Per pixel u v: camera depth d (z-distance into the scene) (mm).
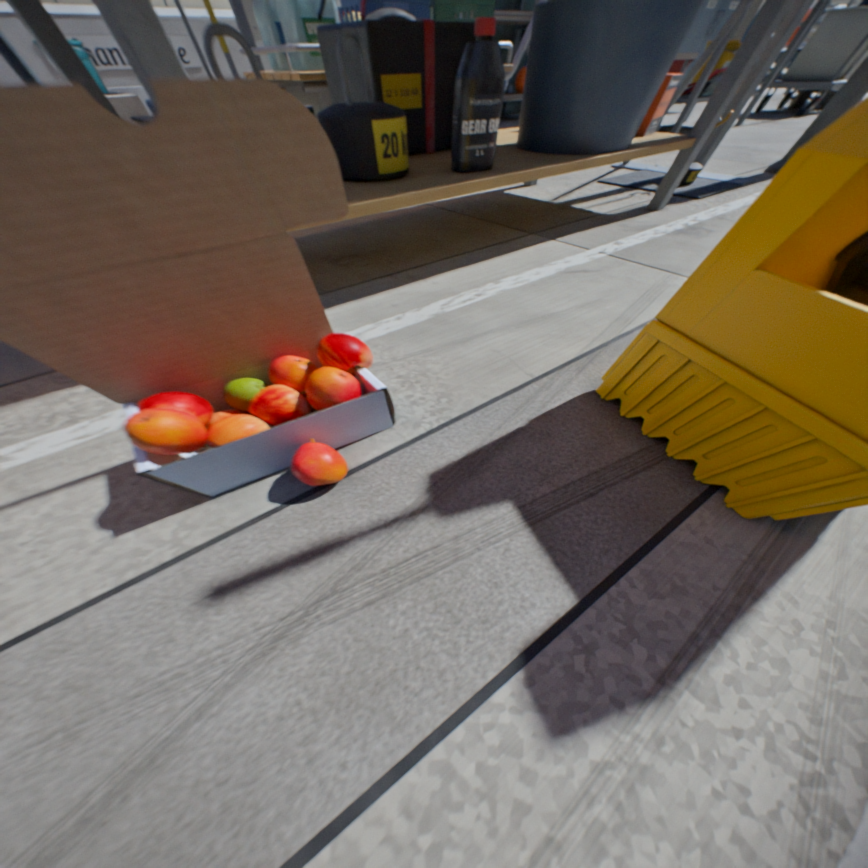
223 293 336
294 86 1349
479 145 678
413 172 736
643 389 450
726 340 331
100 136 215
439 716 278
